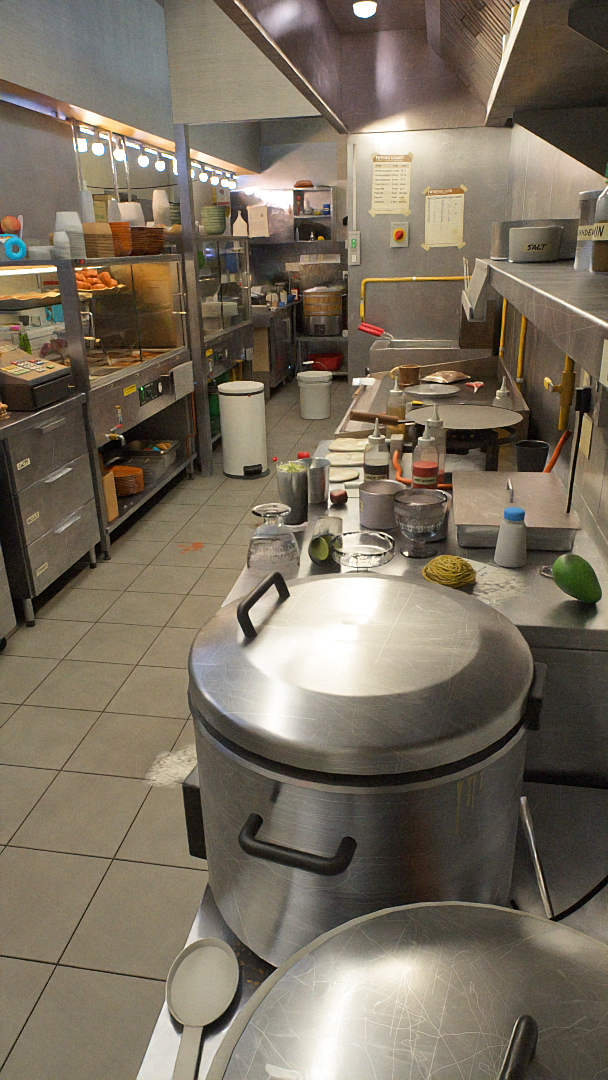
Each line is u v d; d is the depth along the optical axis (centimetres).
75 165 429.1
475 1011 59.3
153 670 269.6
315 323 798.5
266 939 90.6
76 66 394.3
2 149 357.9
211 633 96.8
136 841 191.8
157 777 214.4
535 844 113.0
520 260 125.4
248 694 82.9
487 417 204.4
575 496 171.1
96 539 350.2
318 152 778.8
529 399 265.5
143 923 168.4
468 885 86.5
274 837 82.8
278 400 735.9
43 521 301.5
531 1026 53.7
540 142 266.5
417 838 80.1
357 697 80.1
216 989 94.0
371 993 61.3
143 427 487.0
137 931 166.5
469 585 134.4
